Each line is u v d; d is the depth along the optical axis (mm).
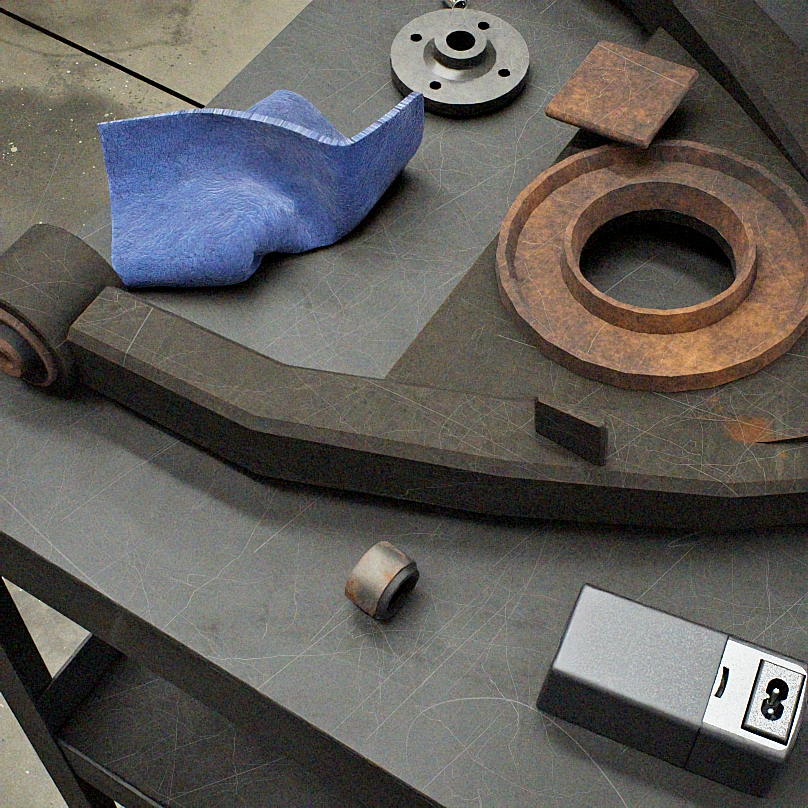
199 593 588
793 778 546
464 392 589
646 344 615
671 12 733
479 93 738
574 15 791
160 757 941
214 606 585
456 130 740
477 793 542
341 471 587
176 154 683
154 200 683
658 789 543
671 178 660
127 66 1968
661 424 584
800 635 580
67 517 607
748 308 623
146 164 685
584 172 682
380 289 680
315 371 587
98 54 1980
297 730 572
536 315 630
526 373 614
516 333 629
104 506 611
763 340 611
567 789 543
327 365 654
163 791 928
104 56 1978
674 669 526
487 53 750
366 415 575
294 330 665
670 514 582
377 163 674
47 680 908
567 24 787
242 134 676
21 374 618
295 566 595
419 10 792
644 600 588
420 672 569
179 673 608
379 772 551
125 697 965
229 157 683
